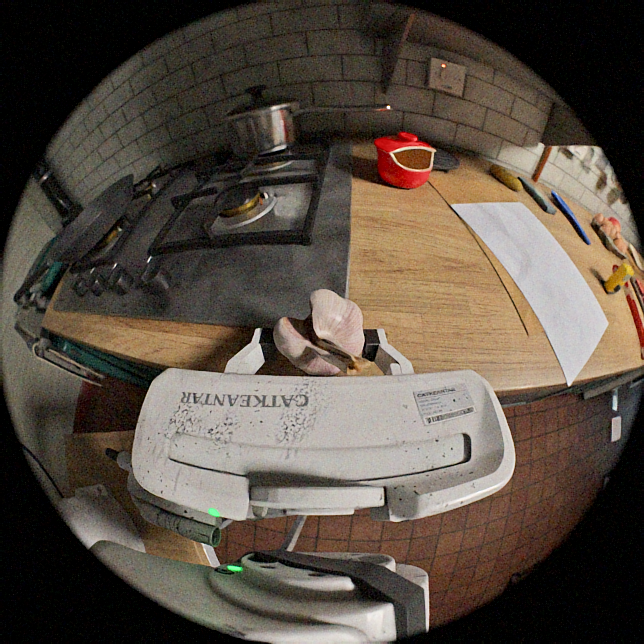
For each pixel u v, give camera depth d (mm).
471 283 223
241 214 295
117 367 624
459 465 72
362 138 456
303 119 427
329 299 128
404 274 234
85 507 101
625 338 146
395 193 311
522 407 889
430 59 206
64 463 616
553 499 537
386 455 82
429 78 252
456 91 258
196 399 97
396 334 202
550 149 269
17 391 371
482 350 186
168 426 84
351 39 208
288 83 329
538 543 397
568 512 418
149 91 255
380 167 304
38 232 512
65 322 256
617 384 457
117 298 248
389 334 203
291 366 196
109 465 194
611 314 176
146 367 641
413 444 85
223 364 200
